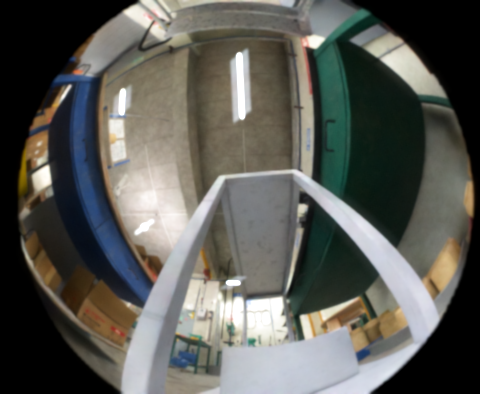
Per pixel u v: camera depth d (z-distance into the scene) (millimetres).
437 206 212
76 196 303
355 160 313
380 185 341
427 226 285
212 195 340
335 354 81
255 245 643
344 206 224
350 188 348
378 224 409
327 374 54
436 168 198
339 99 278
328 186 438
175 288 114
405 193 350
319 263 499
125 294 614
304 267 650
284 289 775
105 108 567
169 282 118
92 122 306
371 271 558
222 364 97
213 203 309
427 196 293
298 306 672
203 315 2537
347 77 211
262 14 233
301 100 1856
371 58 144
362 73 191
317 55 273
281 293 832
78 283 279
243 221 588
